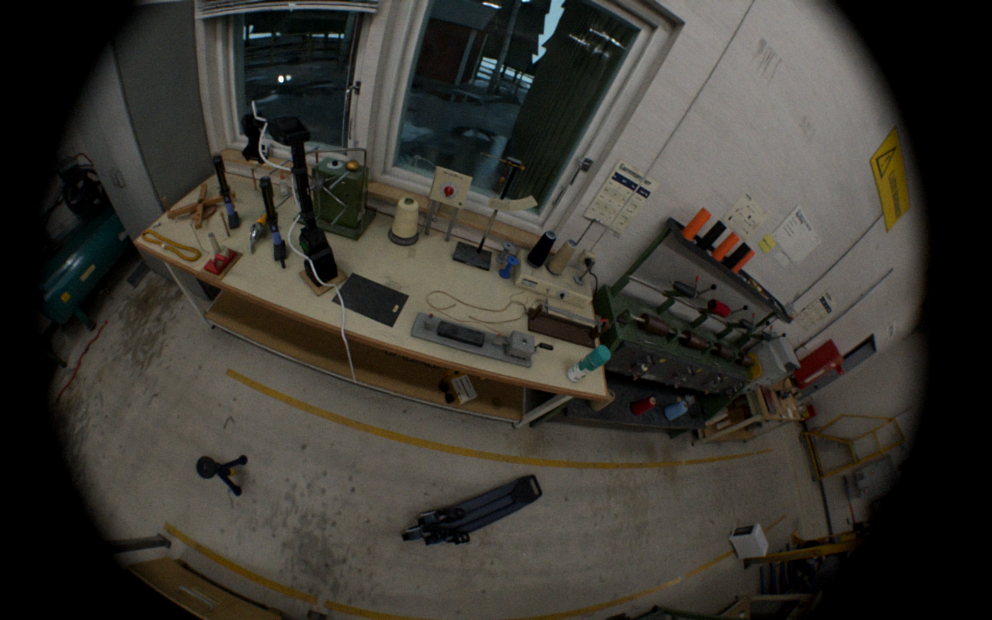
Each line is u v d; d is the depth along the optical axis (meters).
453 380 1.577
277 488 1.006
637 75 0.757
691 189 0.994
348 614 0.704
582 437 1.829
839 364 1.590
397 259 1.134
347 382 1.552
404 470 1.346
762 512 1.656
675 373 1.376
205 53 0.586
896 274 0.784
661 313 1.452
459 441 1.564
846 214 0.744
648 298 1.545
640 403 1.545
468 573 1.050
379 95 0.930
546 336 1.141
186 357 1.145
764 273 1.232
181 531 0.567
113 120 0.376
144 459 0.655
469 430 1.630
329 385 1.495
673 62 0.637
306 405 1.363
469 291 1.156
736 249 1.056
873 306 1.124
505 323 1.112
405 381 1.533
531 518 1.358
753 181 0.868
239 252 0.854
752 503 1.724
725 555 1.291
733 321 1.603
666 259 1.308
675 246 1.237
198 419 0.992
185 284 1.016
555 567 1.164
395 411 1.552
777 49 0.424
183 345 1.172
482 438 1.621
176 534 0.538
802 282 1.199
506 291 1.231
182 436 0.880
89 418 0.506
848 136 0.478
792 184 0.794
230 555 0.644
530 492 1.423
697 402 1.871
